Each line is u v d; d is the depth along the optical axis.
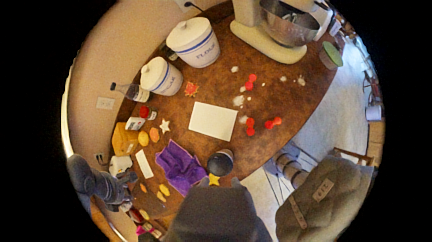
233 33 0.347
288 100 0.307
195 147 0.375
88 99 0.154
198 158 0.372
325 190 0.136
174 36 0.218
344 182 0.089
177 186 0.383
